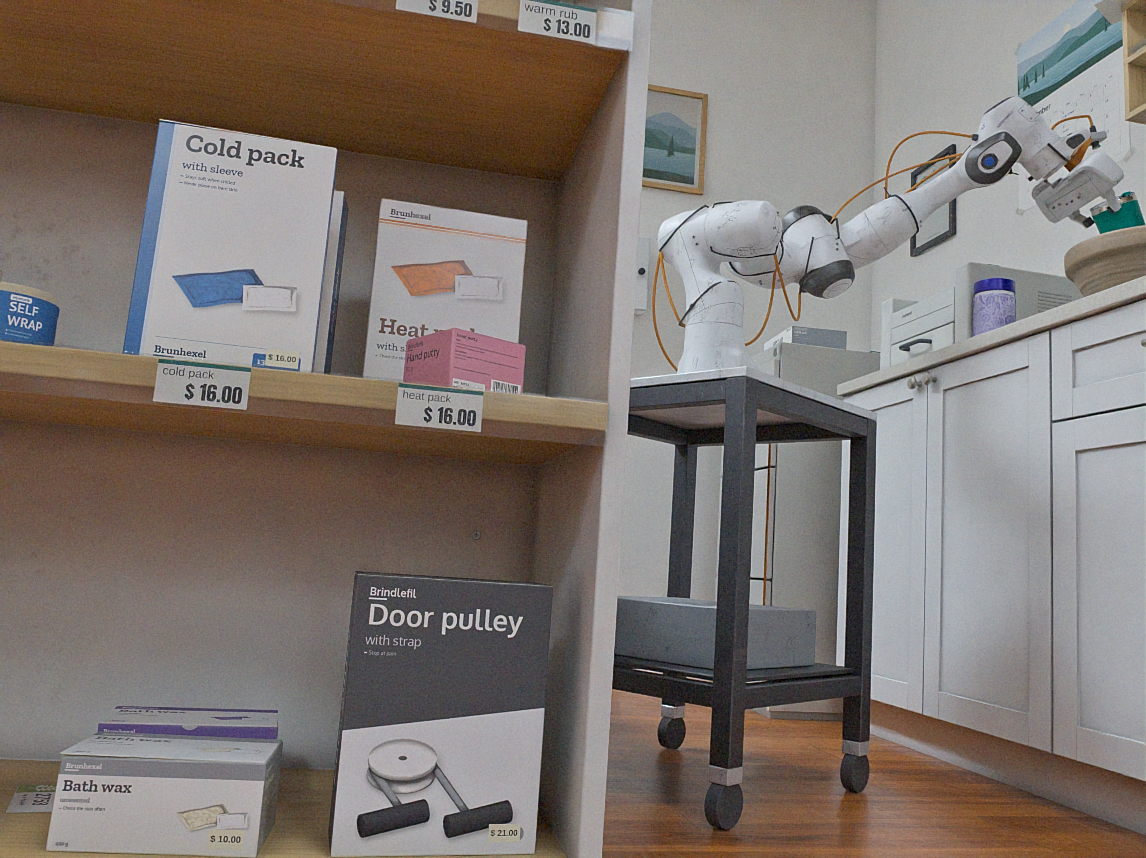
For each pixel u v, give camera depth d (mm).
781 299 3277
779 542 2537
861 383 2385
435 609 695
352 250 985
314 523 942
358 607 680
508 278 852
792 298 3286
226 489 929
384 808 668
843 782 1669
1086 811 1617
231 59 820
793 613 1660
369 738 671
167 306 687
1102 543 1560
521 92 846
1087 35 2367
